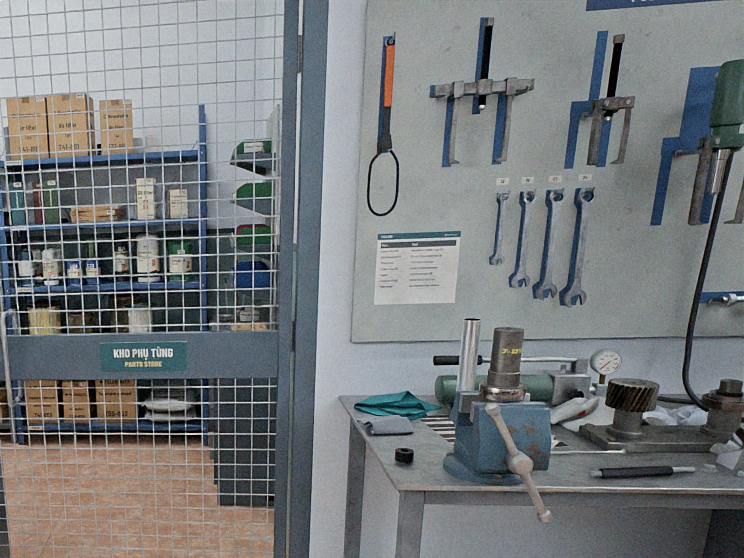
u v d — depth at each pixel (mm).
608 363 1699
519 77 1637
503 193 1692
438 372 1879
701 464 1346
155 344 1969
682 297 1724
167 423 4121
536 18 1599
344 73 1705
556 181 1689
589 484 1279
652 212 1679
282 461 2018
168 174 4111
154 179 3775
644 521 1917
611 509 1920
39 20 3968
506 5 1600
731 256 1683
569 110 1642
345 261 1830
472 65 1644
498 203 1720
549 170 1684
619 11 1573
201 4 3832
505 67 1635
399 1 1627
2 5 3973
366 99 1695
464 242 1757
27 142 3774
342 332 1884
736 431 1321
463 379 1651
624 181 1669
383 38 1653
